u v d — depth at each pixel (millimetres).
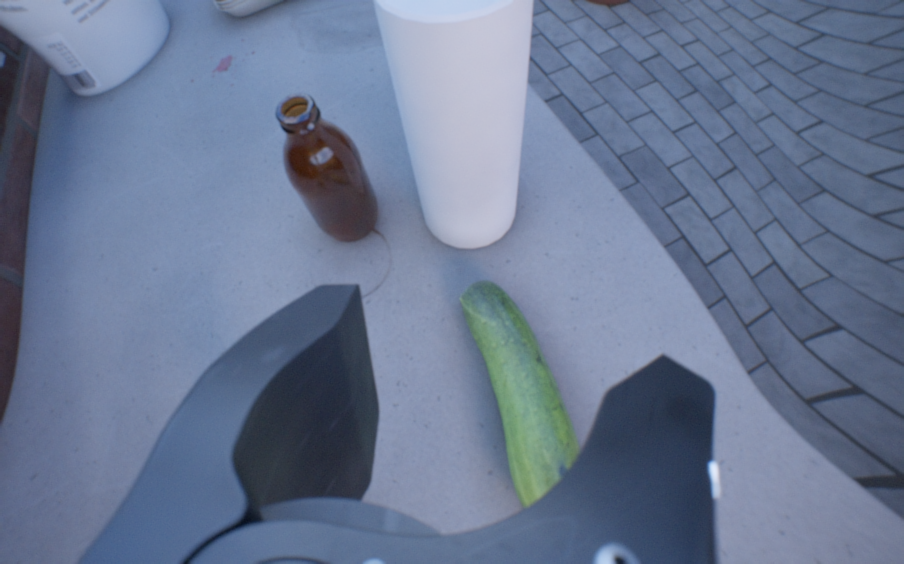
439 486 313
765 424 292
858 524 271
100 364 397
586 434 315
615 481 72
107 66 571
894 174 1245
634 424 85
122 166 520
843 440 957
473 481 311
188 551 65
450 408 338
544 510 68
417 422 337
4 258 456
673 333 339
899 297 1084
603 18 1743
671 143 1413
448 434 330
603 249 382
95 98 601
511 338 317
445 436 329
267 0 611
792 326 1072
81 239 475
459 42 216
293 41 583
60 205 508
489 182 319
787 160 1313
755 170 1318
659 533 62
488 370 327
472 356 355
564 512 67
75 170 533
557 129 451
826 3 1625
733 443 289
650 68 1583
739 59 1552
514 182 350
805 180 1270
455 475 315
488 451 320
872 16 1554
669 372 100
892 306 1075
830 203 1220
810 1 1648
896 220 1179
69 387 388
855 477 933
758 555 264
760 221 1232
